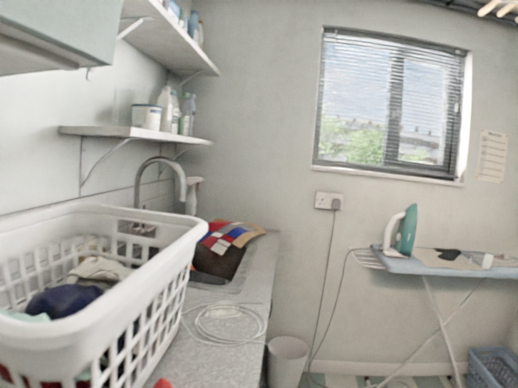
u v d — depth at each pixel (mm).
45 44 339
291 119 1588
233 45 1576
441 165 1630
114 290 289
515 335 1480
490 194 1487
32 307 419
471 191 1503
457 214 1529
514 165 1445
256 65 1575
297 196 1632
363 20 1471
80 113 830
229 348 592
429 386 1545
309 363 1695
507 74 1387
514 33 1342
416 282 1603
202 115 1643
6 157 574
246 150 1636
